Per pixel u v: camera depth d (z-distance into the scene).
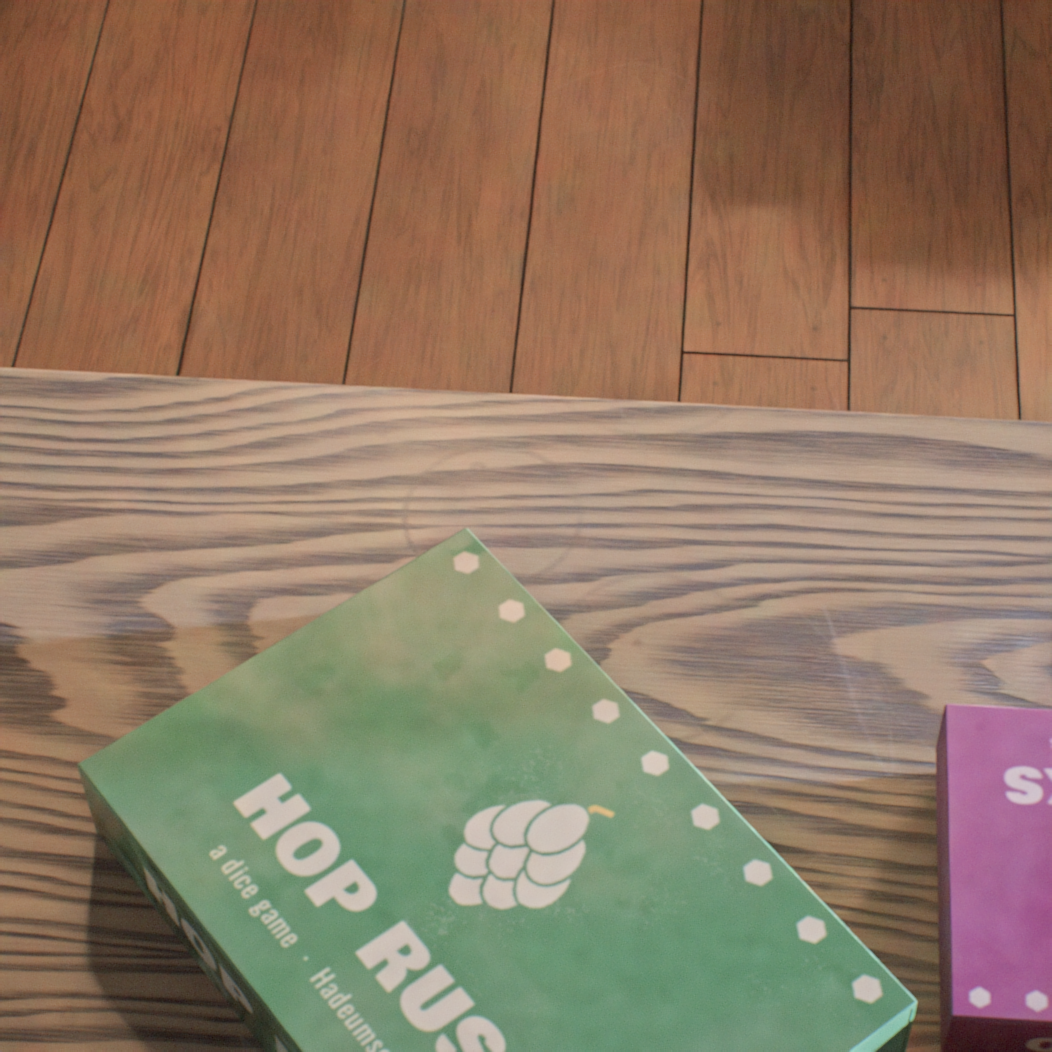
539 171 2.274
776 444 0.802
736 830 0.677
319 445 0.804
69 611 0.767
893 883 0.708
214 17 2.400
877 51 2.361
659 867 0.671
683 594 0.768
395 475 0.796
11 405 0.815
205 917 0.664
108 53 2.372
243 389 0.818
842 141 2.292
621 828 0.678
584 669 0.708
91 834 0.721
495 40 2.376
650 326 2.163
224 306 2.183
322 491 0.793
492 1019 0.646
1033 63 2.349
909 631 0.759
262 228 2.237
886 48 2.363
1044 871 0.678
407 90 2.338
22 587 0.772
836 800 0.724
